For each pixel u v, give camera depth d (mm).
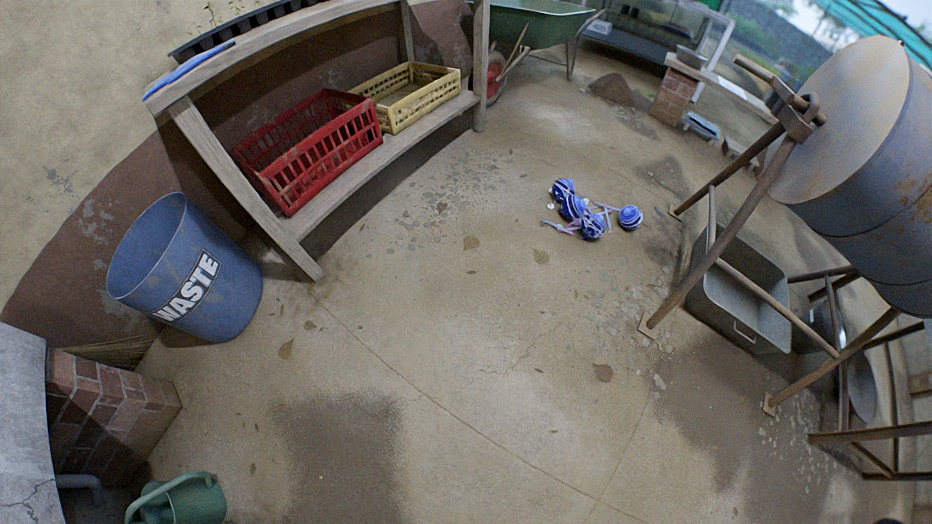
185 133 327
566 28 1200
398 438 651
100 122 327
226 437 597
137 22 277
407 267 933
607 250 961
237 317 749
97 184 387
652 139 1391
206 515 391
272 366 740
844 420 368
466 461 620
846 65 185
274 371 732
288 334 800
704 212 1078
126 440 406
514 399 709
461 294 880
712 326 780
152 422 503
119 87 332
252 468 558
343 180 855
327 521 506
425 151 1264
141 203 550
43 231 258
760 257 782
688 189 1163
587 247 969
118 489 356
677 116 1432
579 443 632
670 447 590
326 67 929
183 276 523
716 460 538
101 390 336
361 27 924
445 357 776
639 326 796
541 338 800
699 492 495
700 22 2139
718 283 871
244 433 614
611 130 1407
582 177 1169
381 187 1139
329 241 995
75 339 401
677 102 1362
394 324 828
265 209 587
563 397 705
